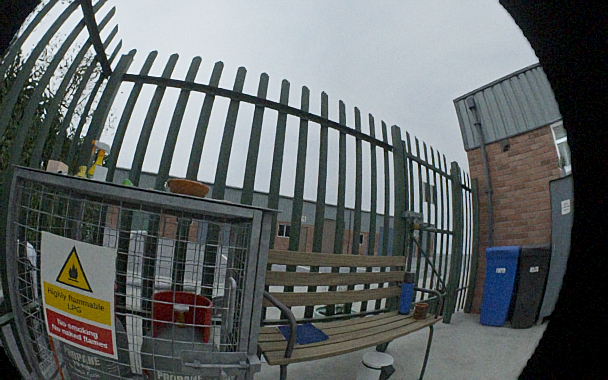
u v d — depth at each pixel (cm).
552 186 78.5
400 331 83.0
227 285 98.7
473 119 221.0
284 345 73.0
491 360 68.7
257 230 55.1
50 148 232.9
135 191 46.4
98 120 94.2
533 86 92.2
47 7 19.5
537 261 87.7
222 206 53.0
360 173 153.8
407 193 161.5
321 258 112.8
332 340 78.7
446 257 185.3
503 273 130.9
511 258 124.5
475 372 66.9
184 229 111.4
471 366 76.7
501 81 155.8
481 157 212.3
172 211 94.8
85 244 40.8
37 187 211.8
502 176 177.8
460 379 68.6
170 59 117.5
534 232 119.4
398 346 142.5
